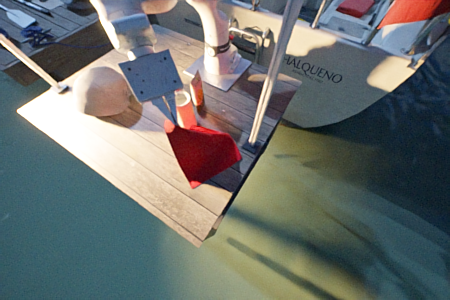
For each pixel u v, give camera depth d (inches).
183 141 18.83
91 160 25.14
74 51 63.70
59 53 60.45
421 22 32.90
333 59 38.50
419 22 32.98
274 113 29.49
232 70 33.48
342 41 35.12
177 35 40.22
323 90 45.51
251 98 31.07
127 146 26.27
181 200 22.55
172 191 23.09
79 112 29.30
